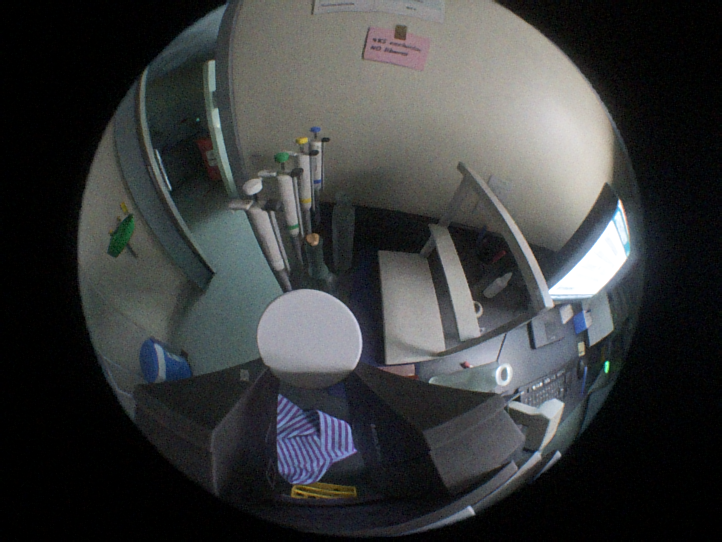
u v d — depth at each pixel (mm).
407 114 257
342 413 242
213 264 1383
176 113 1517
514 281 454
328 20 106
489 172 309
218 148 1437
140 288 566
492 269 477
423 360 307
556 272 205
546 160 229
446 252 323
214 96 934
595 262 137
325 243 482
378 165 349
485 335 204
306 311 78
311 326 76
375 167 353
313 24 111
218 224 1706
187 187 2266
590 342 226
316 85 221
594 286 203
